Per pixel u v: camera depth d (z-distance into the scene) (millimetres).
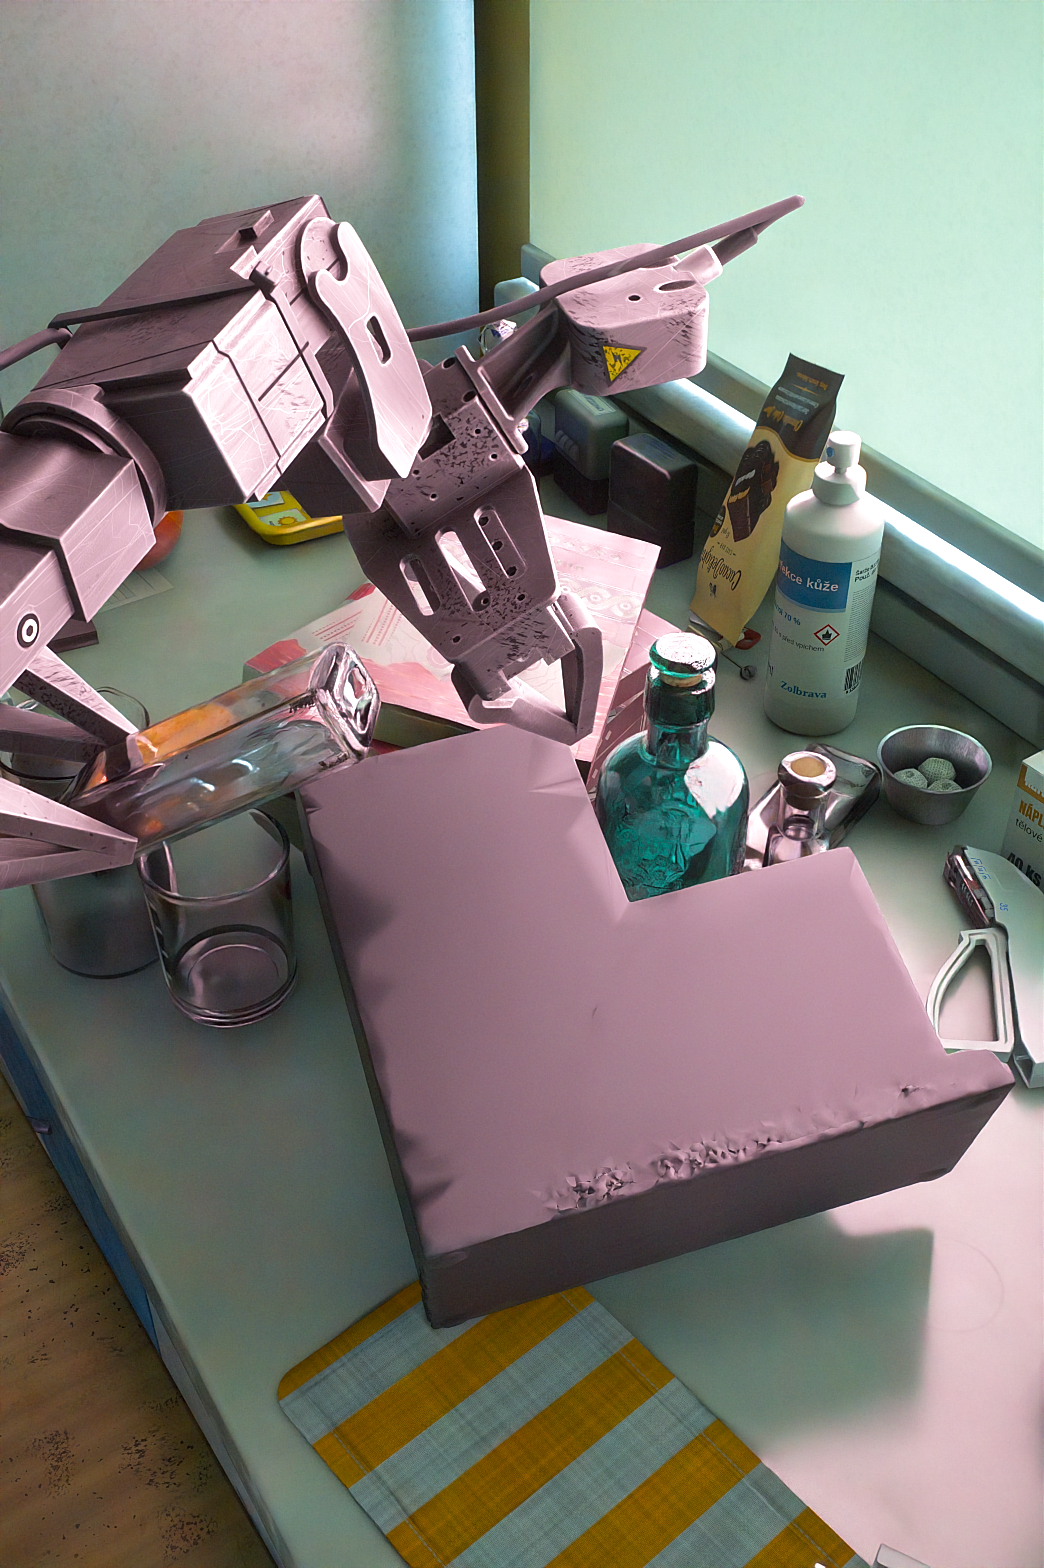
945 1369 668
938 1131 654
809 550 923
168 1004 826
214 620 1100
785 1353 674
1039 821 863
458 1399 655
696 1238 681
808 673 970
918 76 890
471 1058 629
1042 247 855
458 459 546
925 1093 627
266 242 465
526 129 1274
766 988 648
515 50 1251
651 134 1110
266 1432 647
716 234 537
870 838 926
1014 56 831
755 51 995
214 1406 662
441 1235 594
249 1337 679
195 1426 701
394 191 1264
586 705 607
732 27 1005
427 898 664
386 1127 638
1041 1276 702
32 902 884
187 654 1069
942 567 977
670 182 1109
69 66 1091
